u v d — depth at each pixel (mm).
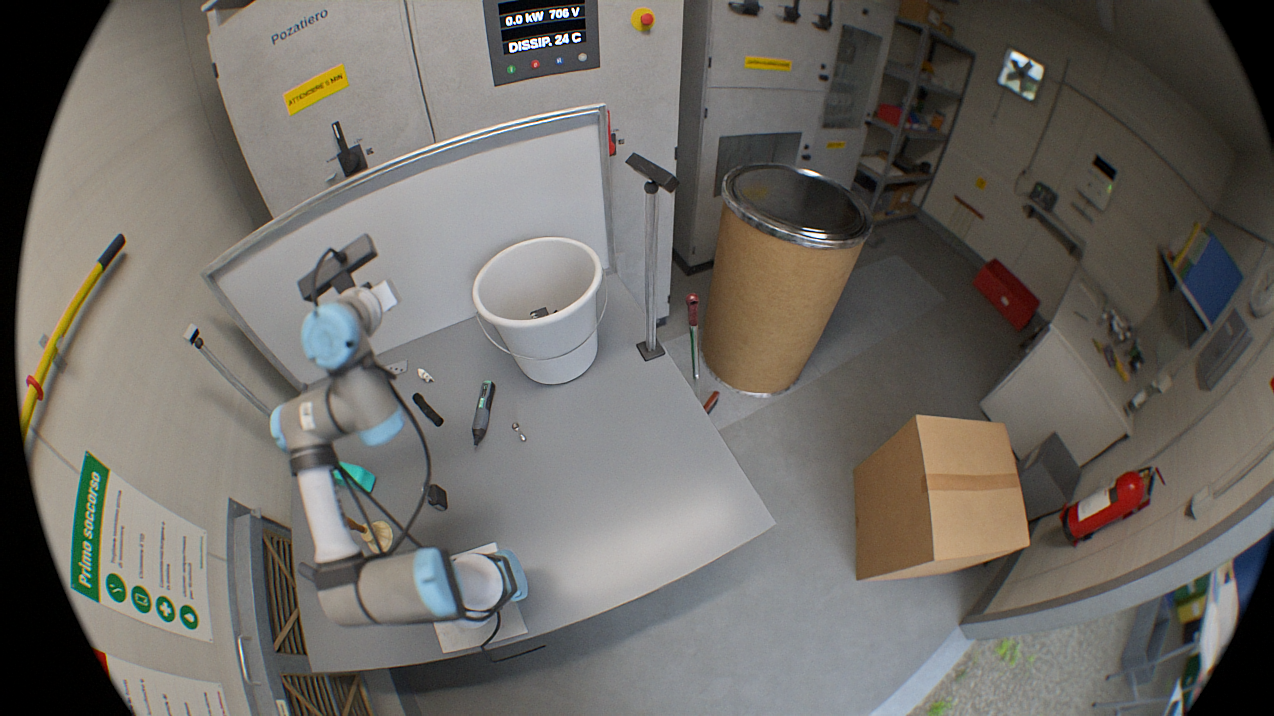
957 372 1824
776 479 1465
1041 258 1922
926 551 807
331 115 600
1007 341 2004
